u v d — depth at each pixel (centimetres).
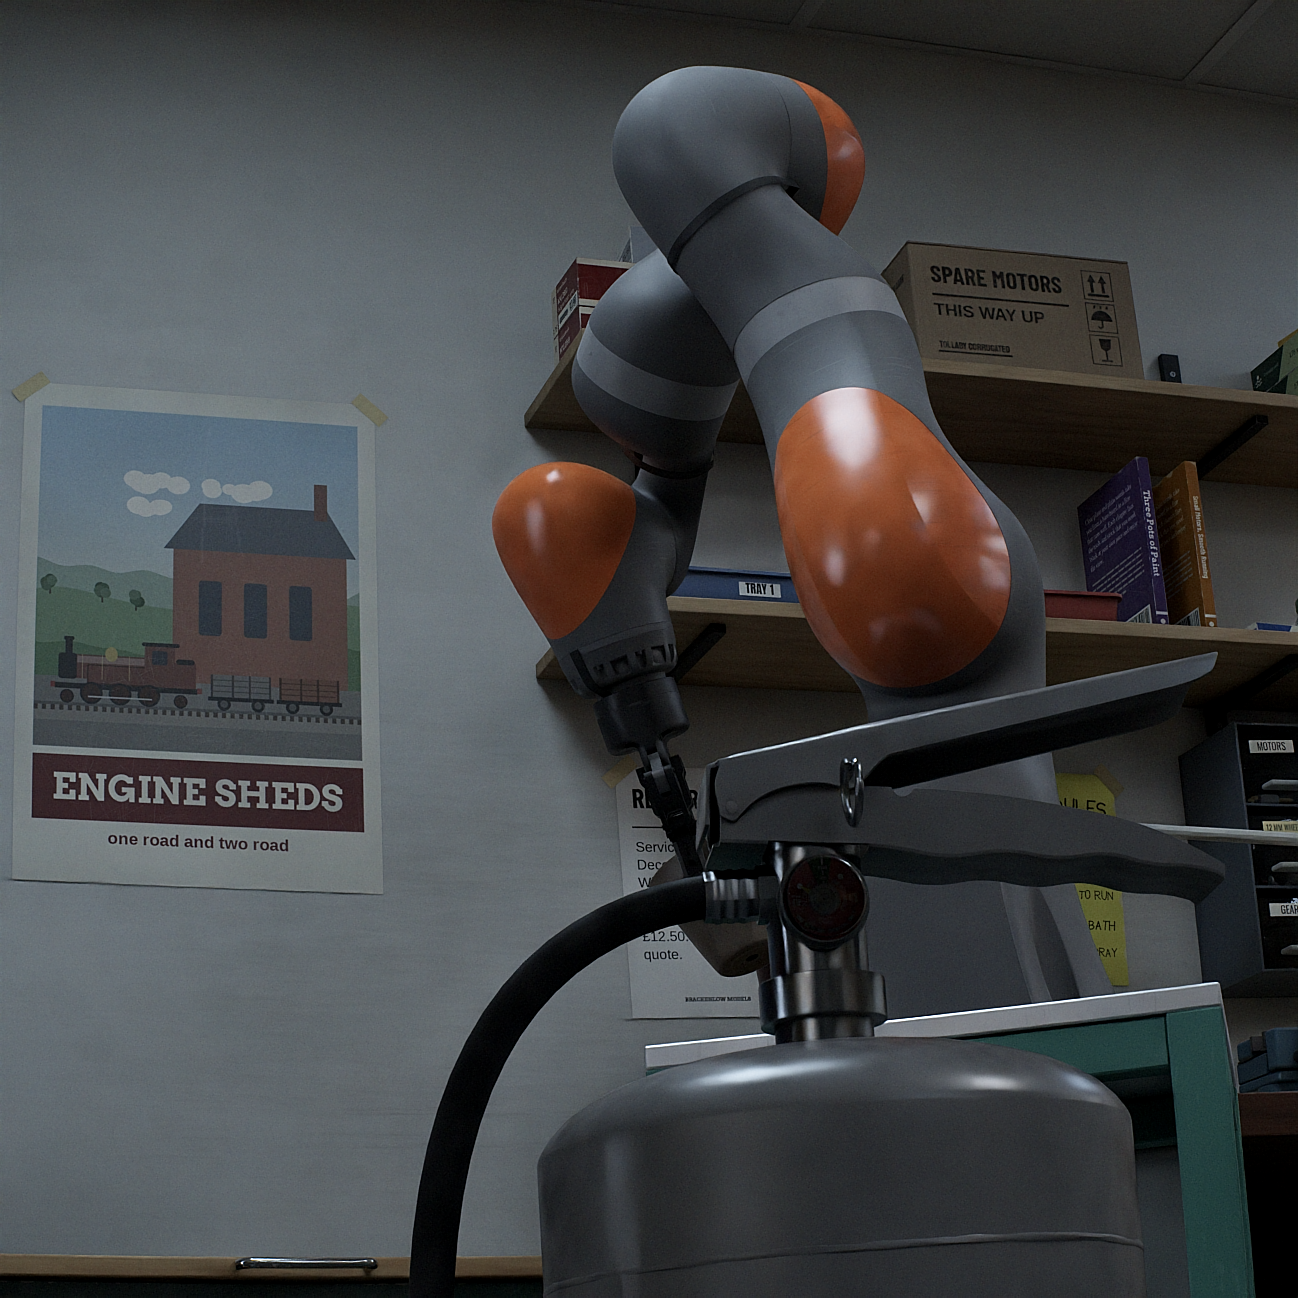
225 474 322.6
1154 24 368.8
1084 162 375.5
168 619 314.8
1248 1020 339.6
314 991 305.9
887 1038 88.5
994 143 371.8
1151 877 96.4
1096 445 350.3
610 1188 86.3
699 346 226.6
